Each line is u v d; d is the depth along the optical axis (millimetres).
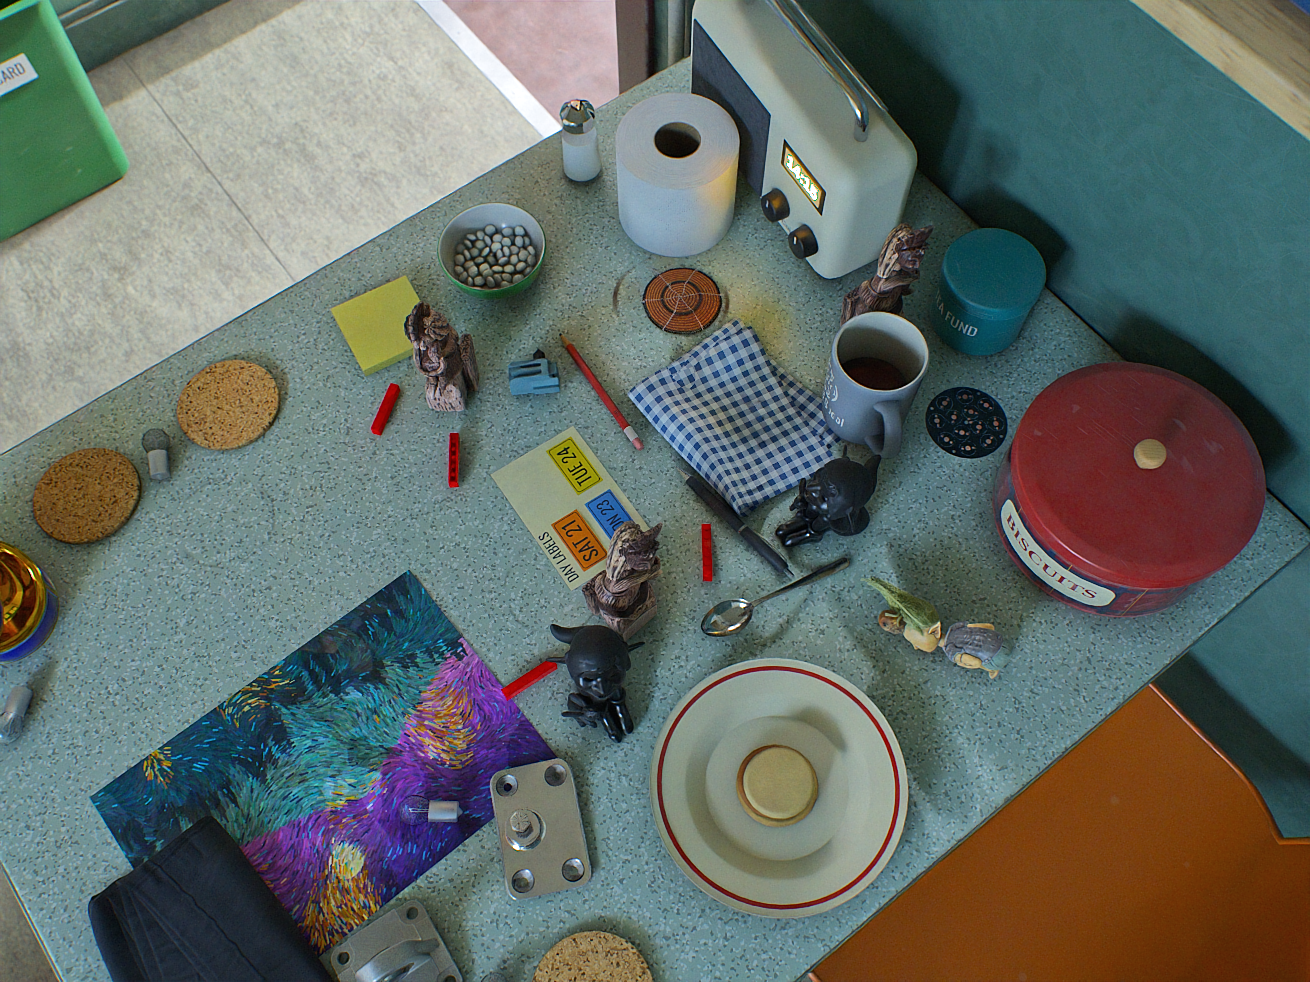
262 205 2113
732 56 1076
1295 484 1023
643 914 905
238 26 2292
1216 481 951
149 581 1020
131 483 1053
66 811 940
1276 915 1085
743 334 1101
